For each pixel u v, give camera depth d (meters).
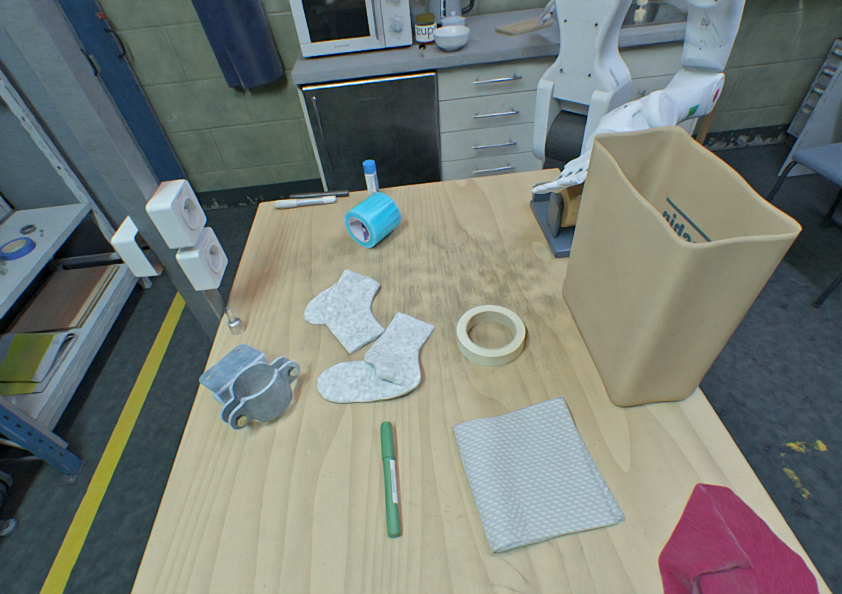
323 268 0.836
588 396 0.595
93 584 1.286
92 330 1.816
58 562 1.337
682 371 0.528
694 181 0.520
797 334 1.714
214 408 0.630
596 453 0.538
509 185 0.993
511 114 1.925
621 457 0.532
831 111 2.229
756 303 1.843
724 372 1.619
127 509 1.436
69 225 1.758
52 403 1.583
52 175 1.874
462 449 0.542
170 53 2.128
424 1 2.066
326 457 0.563
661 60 1.818
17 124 1.717
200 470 0.564
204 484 0.550
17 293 1.495
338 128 1.863
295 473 0.551
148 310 2.122
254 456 0.572
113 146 0.534
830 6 2.230
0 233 1.754
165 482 1.492
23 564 1.341
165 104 2.290
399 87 1.767
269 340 0.715
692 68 0.976
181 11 2.013
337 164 1.978
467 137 1.982
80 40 1.809
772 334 1.723
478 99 1.867
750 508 0.473
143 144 2.164
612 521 0.478
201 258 0.648
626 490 0.504
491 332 0.689
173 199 0.590
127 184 0.570
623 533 0.473
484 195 0.972
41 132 1.670
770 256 0.398
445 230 0.891
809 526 1.242
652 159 0.575
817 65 2.435
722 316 0.456
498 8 2.112
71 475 1.534
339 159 1.962
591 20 0.942
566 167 0.740
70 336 1.741
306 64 1.773
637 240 0.462
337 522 0.505
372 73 1.721
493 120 1.937
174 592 0.468
